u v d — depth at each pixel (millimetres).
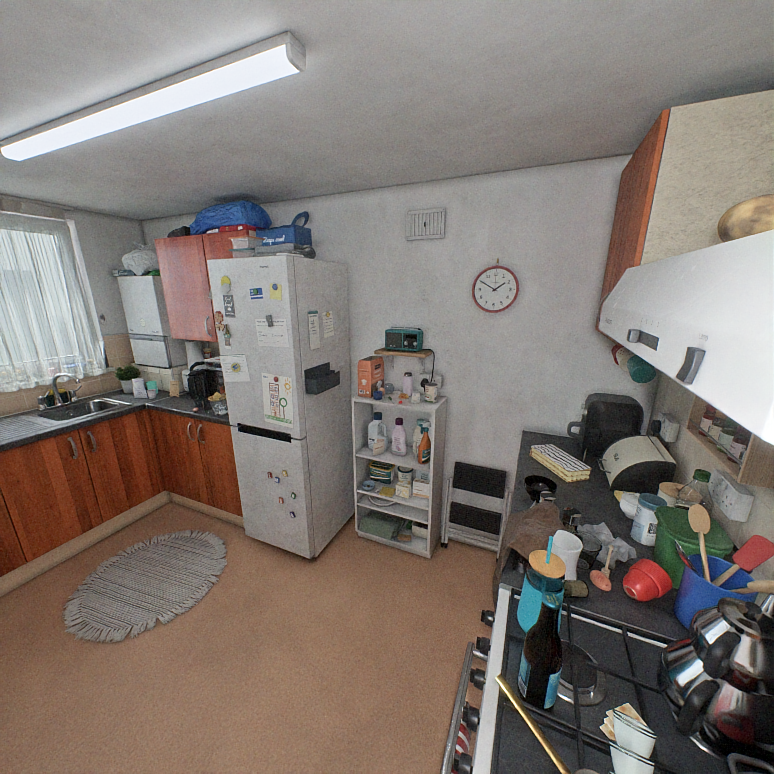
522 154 1517
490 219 1812
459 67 927
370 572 2138
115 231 2732
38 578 2098
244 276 1778
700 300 286
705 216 1026
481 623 1808
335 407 2218
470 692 1497
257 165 1642
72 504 2191
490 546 2209
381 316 2213
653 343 361
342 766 1264
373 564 2200
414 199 1944
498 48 855
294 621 1821
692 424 1149
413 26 784
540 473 1540
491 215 1805
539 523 1044
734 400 207
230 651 1669
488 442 2134
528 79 981
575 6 730
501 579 976
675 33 807
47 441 2041
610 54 878
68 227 2467
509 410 2029
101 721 1398
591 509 1285
